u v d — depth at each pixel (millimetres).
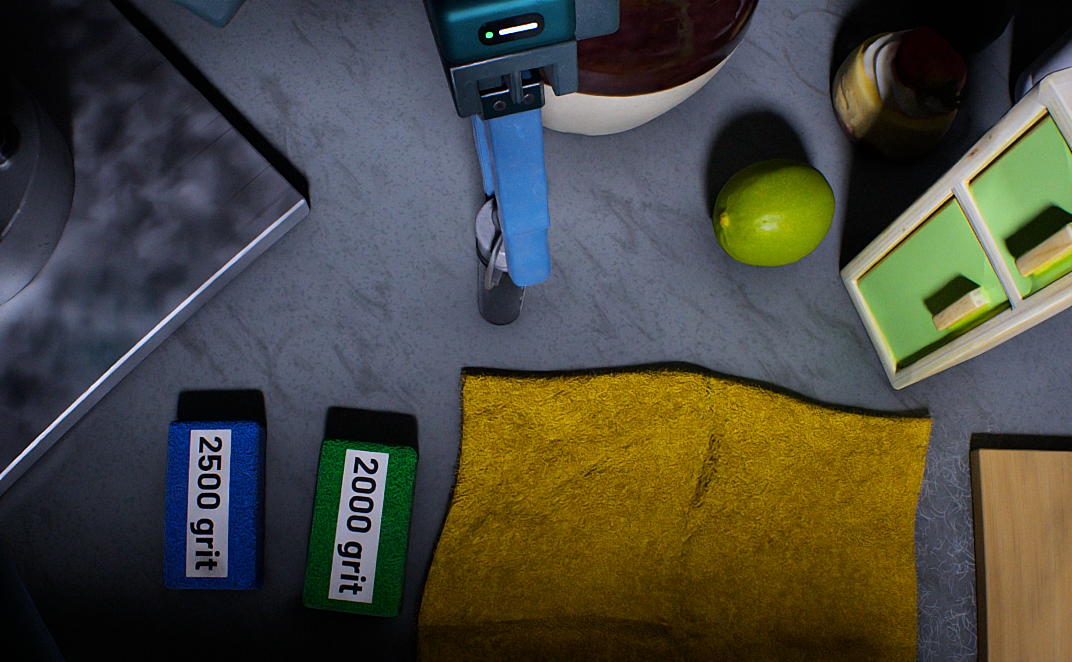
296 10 497
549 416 439
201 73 481
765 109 502
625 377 447
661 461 436
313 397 436
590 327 457
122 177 440
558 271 464
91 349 414
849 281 468
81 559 404
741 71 509
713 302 467
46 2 467
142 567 406
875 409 458
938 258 385
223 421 408
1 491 403
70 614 396
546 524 424
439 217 467
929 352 419
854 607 425
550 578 417
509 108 263
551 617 410
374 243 460
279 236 452
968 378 467
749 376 457
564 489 430
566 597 415
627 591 419
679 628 416
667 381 446
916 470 444
